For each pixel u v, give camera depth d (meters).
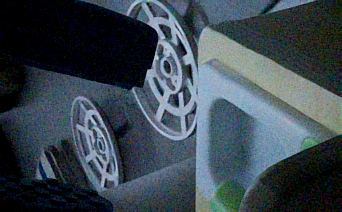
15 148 0.836
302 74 0.135
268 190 0.099
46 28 0.081
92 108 0.525
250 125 0.171
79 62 0.087
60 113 0.609
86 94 0.529
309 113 0.135
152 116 0.394
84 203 0.097
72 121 0.532
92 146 0.529
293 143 0.137
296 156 0.105
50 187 0.099
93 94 0.514
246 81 0.151
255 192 0.101
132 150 0.471
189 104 0.357
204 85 0.164
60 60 0.085
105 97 0.492
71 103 0.571
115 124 0.488
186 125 0.363
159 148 0.428
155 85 0.390
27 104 0.715
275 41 0.152
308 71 0.136
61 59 0.085
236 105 0.153
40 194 0.093
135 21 0.096
